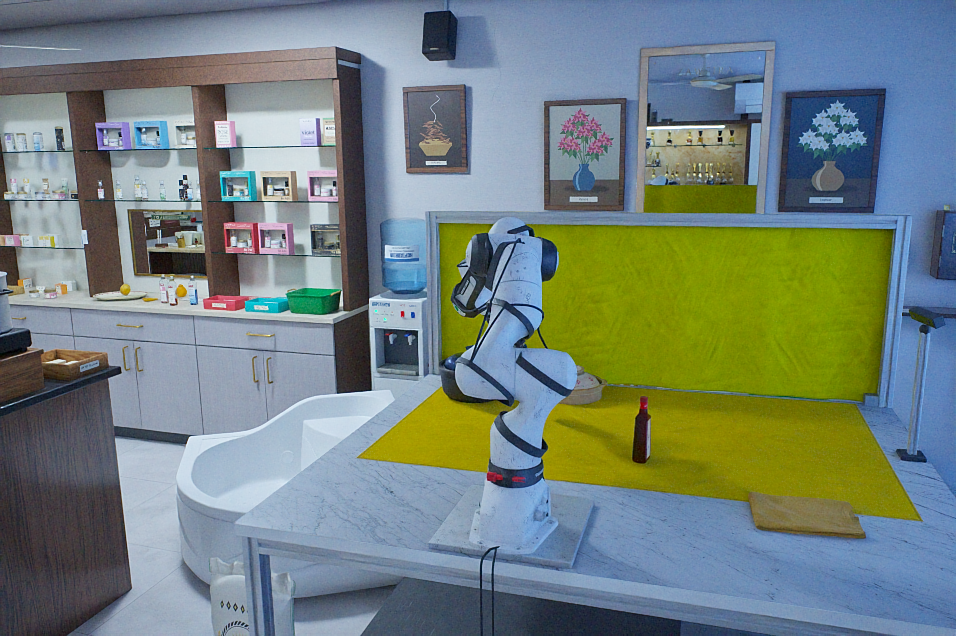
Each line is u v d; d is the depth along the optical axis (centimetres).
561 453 209.8
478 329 286.2
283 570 295.2
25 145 489.5
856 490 184.3
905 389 369.5
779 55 358.3
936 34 337.2
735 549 157.6
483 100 406.6
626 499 181.3
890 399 243.3
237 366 436.1
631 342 270.0
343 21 422.5
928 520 169.0
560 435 223.4
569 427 230.0
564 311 274.5
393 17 413.1
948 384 363.2
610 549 158.2
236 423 444.3
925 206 351.6
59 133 476.9
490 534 156.8
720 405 248.6
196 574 316.7
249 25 440.9
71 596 279.6
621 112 382.3
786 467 198.4
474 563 155.6
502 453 160.9
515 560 154.0
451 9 402.4
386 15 414.1
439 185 423.7
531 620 244.8
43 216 514.9
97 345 465.8
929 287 357.6
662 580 146.4
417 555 159.2
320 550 167.5
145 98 471.1
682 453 208.7
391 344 423.4
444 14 389.8
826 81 354.3
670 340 264.6
